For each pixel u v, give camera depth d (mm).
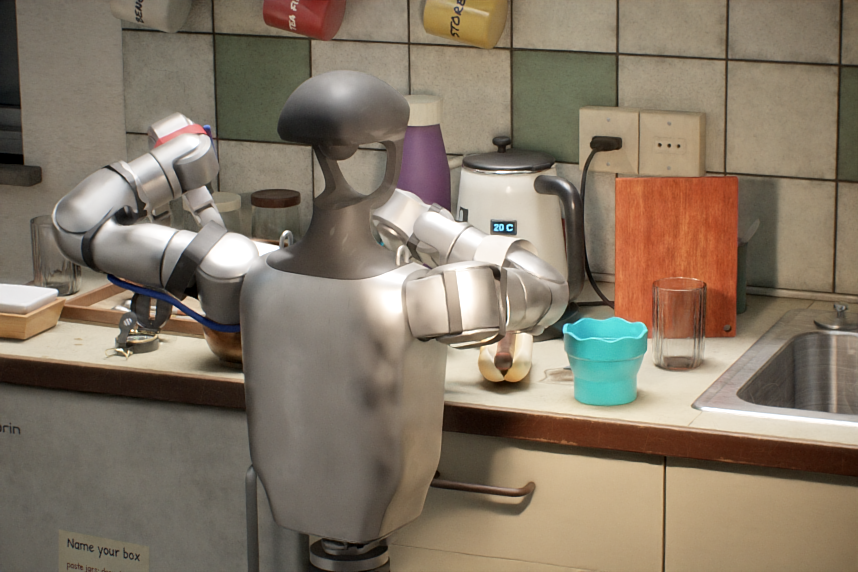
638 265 3169
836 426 2826
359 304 2578
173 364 3103
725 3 3328
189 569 3151
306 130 2565
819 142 3322
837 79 3294
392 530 2682
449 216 2818
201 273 2689
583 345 2890
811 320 3260
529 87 3460
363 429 2608
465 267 2575
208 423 3093
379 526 2646
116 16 3591
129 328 3142
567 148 3459
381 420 2599
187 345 3187
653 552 2898
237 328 2720
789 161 3344
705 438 2816
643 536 2898
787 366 3159
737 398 2928
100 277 3539
